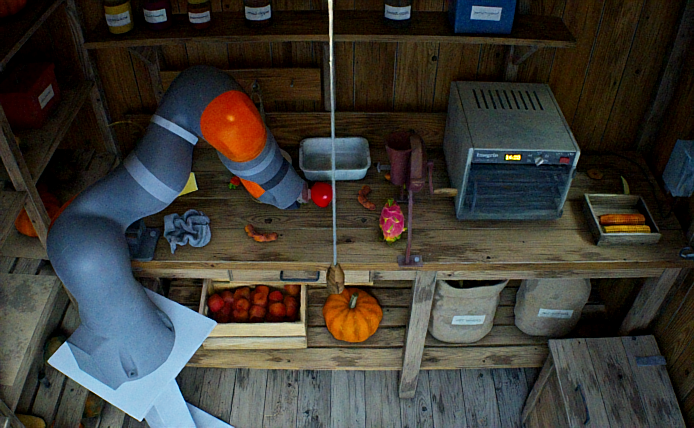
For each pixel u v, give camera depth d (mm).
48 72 1629
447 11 1771
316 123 1986
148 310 1364
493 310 2099
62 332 1921
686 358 1800
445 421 2224
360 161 1998
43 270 1636
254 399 2300
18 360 1405
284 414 2253
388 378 2372
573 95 1974
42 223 1506
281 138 2032
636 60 1863
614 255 1680
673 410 1669
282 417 2243
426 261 1671
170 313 1533
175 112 1156
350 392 2326
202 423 2205
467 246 1713
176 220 1731
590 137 2100
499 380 2354
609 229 1703
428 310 1890
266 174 1397
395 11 1571
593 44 1831
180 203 1854
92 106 2022
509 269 1686
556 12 1758
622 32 1793
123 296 1215
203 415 2231
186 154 1187
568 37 1596
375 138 2029
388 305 2371
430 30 1605
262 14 1583
